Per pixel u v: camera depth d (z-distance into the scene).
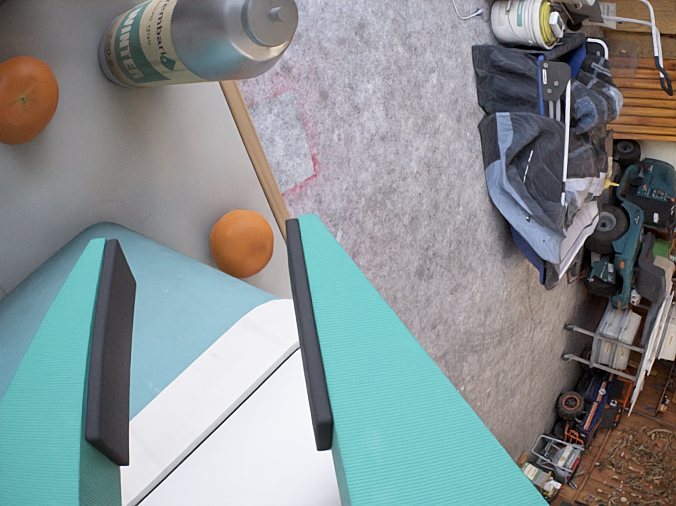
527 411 4.714
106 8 0.321
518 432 4.707
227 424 0.167
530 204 2.630
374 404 0.053
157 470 0.156
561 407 5.613
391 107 1.918
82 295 0.061
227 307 0.223
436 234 2.402
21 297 0.303
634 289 4.342
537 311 3.976
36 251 0.334
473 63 2.289
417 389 0.055
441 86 2.138
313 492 0.143
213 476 0.151
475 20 2.226
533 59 2.218
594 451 5.831
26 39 0.279
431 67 2.049
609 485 5.318
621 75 4.002
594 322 6.304
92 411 0.051
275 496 0.142
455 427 0.052
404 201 2.137
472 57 2.278
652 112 4.075
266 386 0.178
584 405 5.545
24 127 0.265
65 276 0.304
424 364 0.057
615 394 6.007
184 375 0.192
